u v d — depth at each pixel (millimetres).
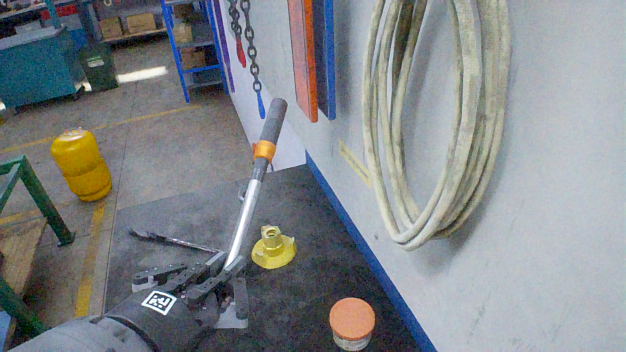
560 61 207
